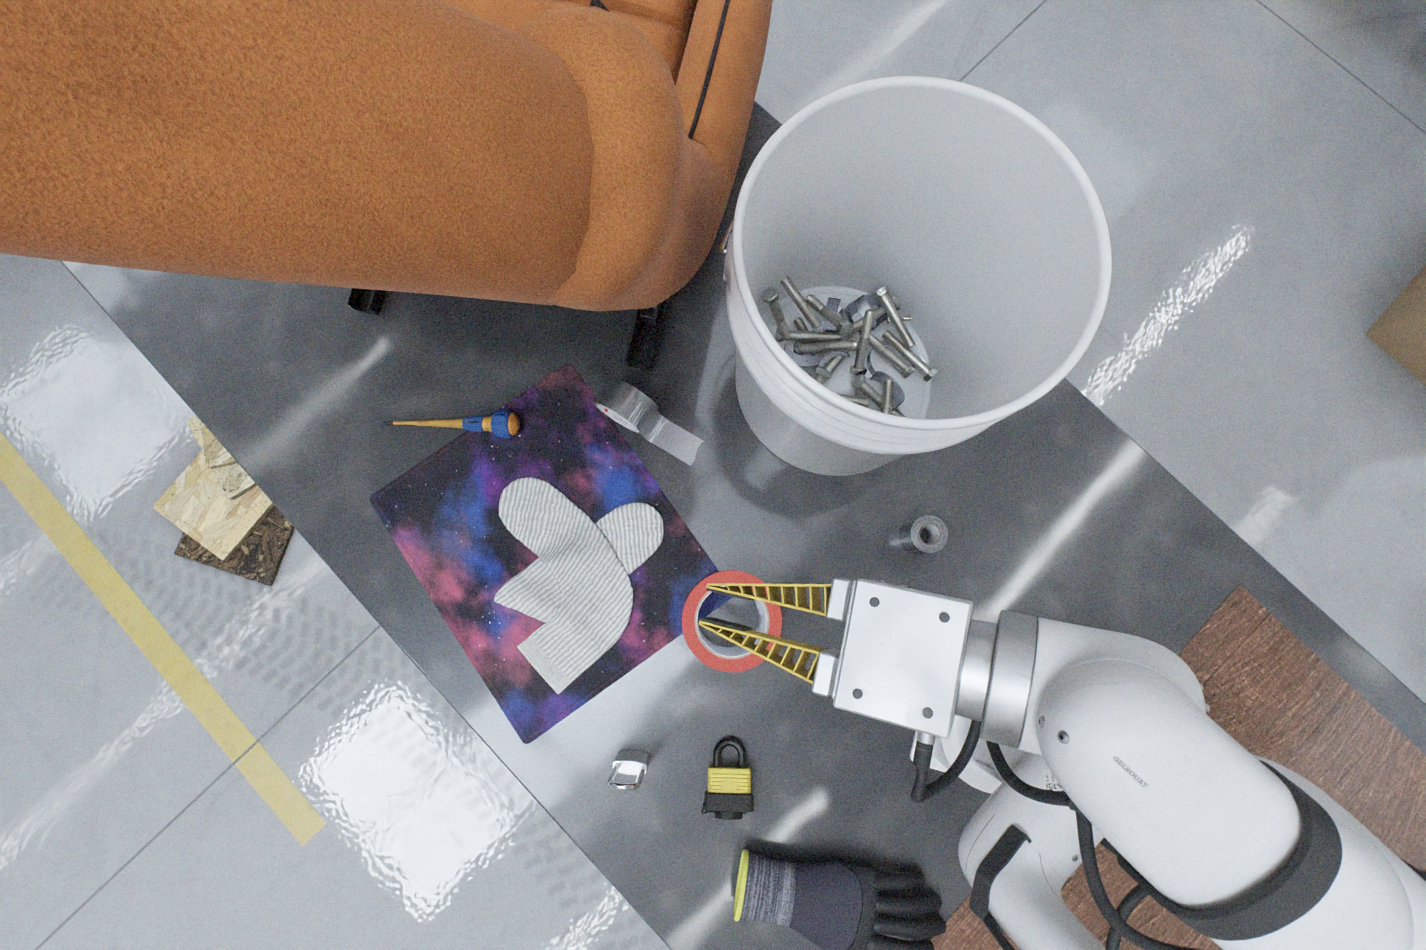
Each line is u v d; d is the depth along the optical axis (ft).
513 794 5.048
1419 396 5.528
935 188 2.230
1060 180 1.855
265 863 4.973
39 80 0.416
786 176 2.039
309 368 2.969
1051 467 2.884
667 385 2.950
